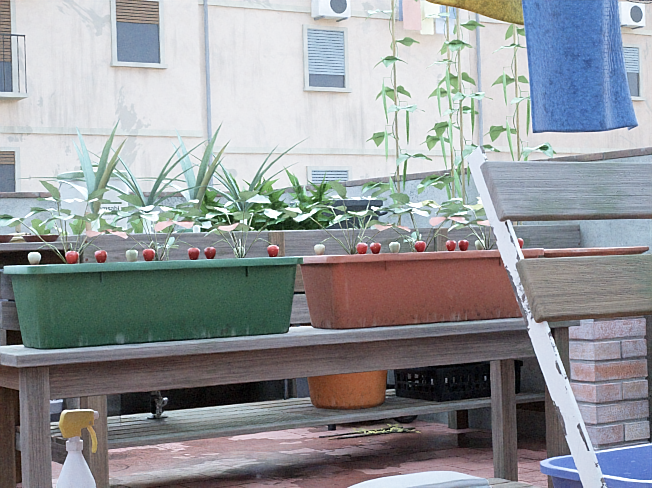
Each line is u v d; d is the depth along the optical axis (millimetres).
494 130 5012
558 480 2789
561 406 1207
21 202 6291
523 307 1248
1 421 2636
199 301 2700
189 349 2616
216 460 4794
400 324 2970
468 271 3057
